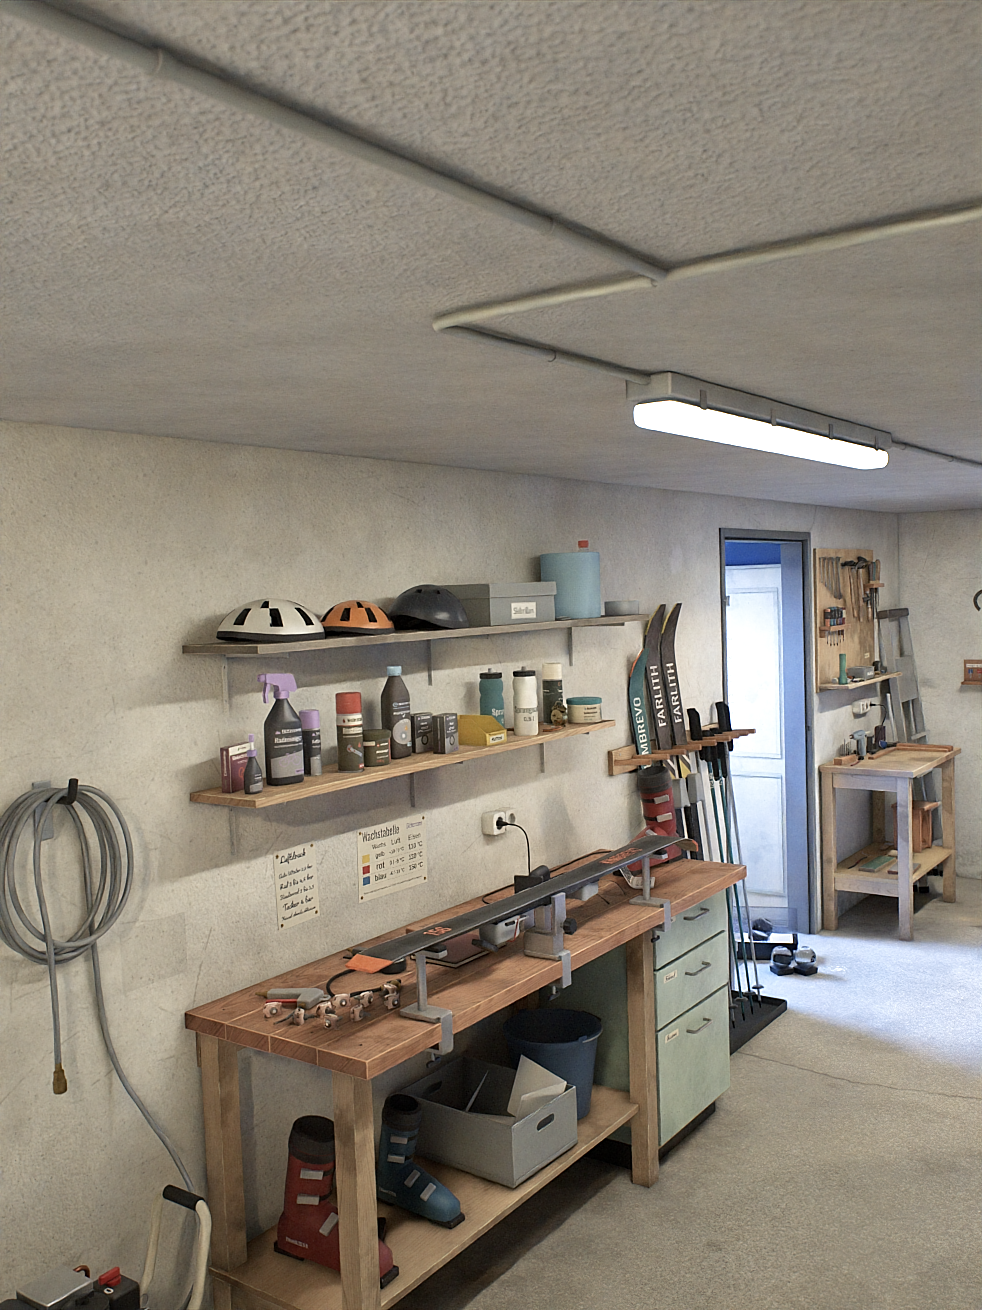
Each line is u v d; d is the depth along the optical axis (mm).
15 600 2372
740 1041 4584
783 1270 3103
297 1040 2525
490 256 1315
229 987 2839
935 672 7059
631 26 785
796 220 1222
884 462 3048
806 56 839
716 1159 3712
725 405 2242
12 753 2369
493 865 3725
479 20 769
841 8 770
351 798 3186
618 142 989
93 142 950
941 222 1194
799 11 772
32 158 979
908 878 5824
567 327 1689
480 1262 3190
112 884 2503
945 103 932
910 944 5800
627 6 757
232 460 2834
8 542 2359
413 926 3242
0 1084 2353
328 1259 2712
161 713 2669
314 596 3065
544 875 3587
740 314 1645
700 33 798
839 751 6035
